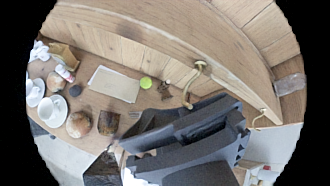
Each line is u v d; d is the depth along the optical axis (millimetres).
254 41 159
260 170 529
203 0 104
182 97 70
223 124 56
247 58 97
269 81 134
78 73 326
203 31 67
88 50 357
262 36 138
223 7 127
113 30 52
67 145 721
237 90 79
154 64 362
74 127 224
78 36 274
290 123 110
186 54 60
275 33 114
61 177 521
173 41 53
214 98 64
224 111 50
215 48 65
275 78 177
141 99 405
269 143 741
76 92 282
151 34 51
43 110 192
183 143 60
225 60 65
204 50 57
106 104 342
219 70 64
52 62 277
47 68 259
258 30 133
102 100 340
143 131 71
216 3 126
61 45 217
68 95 285
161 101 436
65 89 285
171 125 60
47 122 205
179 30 54
